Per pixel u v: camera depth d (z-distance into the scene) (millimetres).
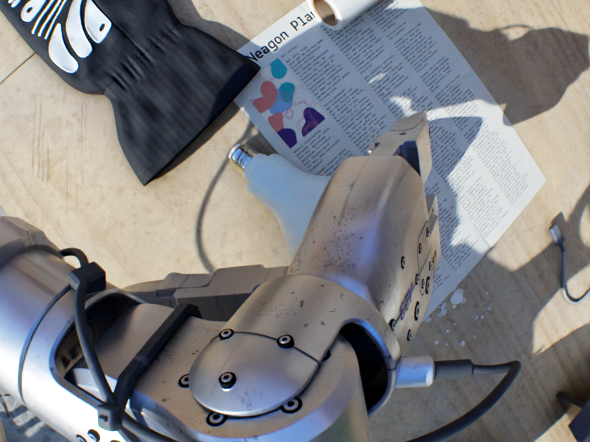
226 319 185
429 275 208
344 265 154
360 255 156
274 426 100
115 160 356
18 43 333
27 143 338
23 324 129
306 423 101
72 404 120
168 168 366
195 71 353
